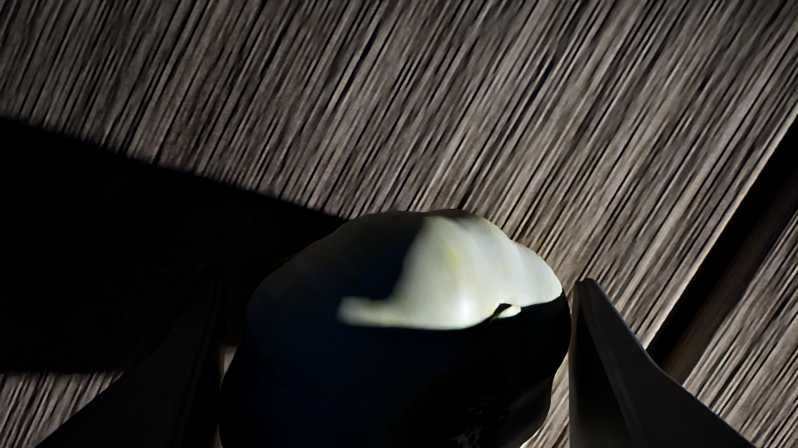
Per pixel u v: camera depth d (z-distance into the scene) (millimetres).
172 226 286
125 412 236
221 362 272
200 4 267
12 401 303
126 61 272
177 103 275
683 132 275
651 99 273
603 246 286
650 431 239
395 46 270
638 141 276
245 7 267
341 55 271
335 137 278
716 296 292
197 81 273
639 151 277
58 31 270
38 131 278
